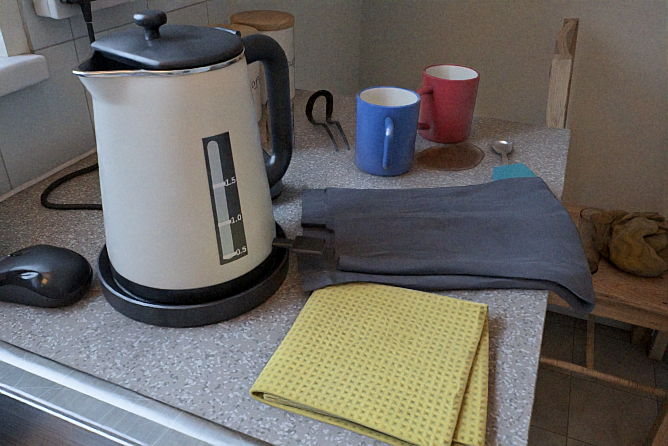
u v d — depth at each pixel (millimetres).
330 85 1566
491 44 1572
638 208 1632
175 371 437
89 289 522
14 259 498
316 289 512
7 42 637
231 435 383
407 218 602
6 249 576
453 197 667
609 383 1621
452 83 774
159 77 397
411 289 508
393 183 715
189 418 395
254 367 442
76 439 404
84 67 412
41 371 431
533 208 638
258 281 513
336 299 496
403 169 731
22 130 671
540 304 514
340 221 599
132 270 473
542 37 1513
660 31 1402
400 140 703
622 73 1480
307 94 1006
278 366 425
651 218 1376
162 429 388
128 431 387
